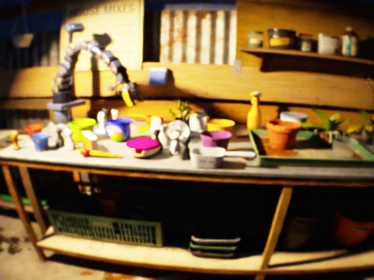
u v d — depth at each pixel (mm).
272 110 1731
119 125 1354
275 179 1117
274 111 1732
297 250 1485
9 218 1948
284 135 1293
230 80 1710
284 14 1500
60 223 1523
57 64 1876
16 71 1804
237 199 2166
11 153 1226
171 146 1261
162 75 1680
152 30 1721
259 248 1518
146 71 1735
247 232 1679
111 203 1656
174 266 1387
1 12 1592
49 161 1184
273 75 1669
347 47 1406
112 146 1355
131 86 1209
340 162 1136
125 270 1542
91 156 1226
